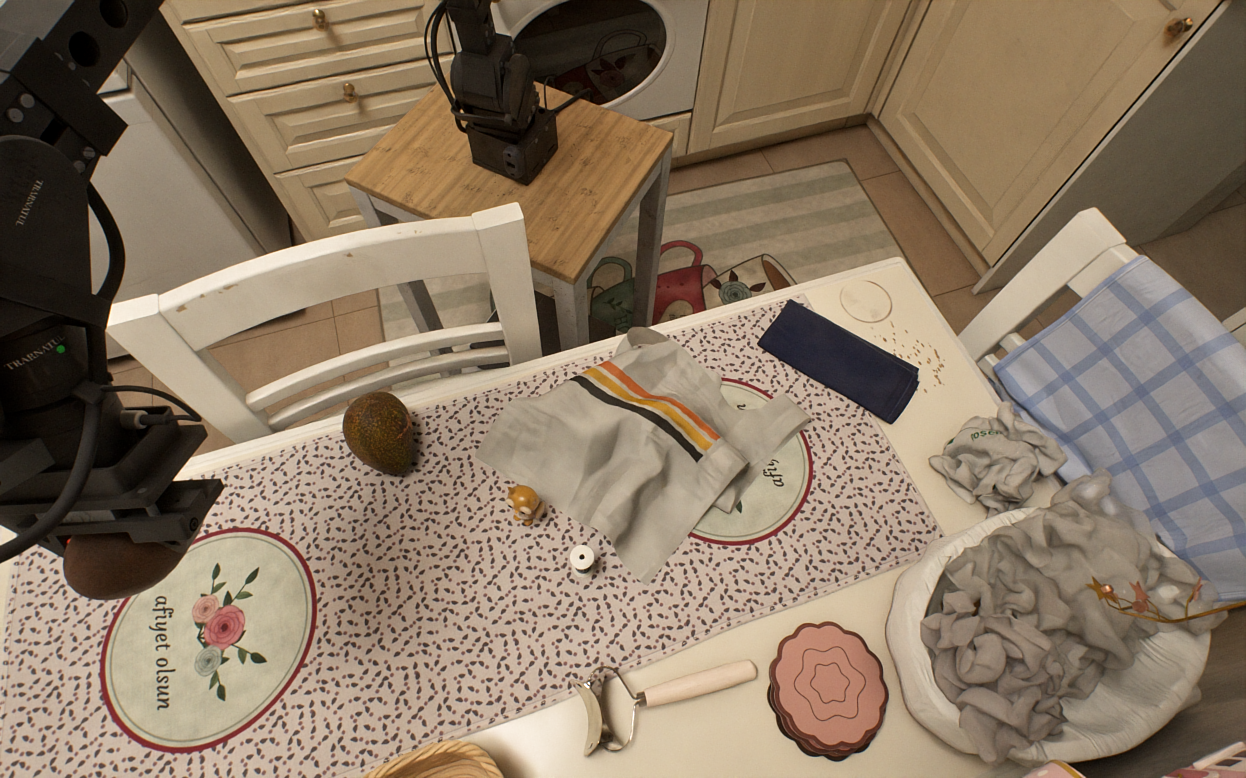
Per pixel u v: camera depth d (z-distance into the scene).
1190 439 0.688
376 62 1.343
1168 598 0.610
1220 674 0.779
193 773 0.599
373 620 0.666
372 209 0.965
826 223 1.915
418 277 0.738
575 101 1.012
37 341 0.319
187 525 0.367
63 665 0.639
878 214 1.937
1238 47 1.184
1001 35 1.490
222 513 0.715
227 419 0.776
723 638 0.667
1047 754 0.540
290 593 0.676
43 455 0.337
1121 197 1.576
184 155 1.227
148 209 1.276
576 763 0.611
